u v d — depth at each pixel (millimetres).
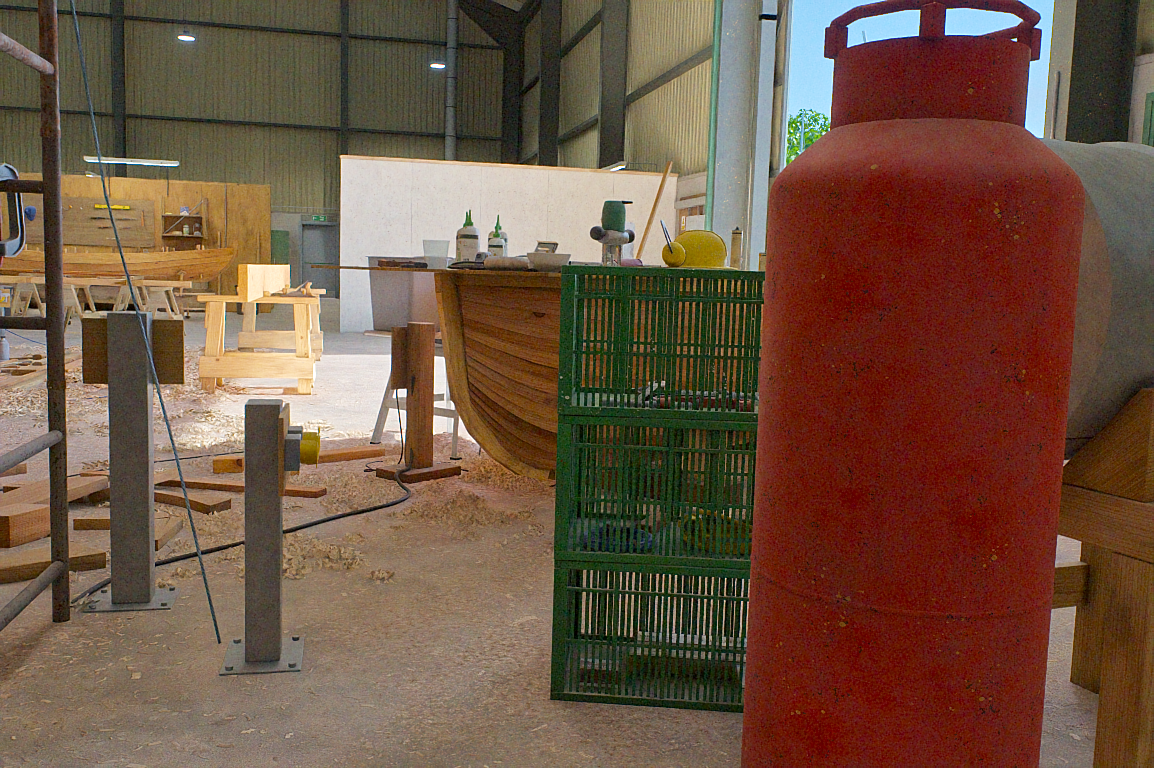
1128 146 1873
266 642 2470
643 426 2235
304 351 7624
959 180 1137
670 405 2229
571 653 2311
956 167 1140
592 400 2243
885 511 1187
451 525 3866
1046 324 1180
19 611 2361
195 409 6671
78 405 6288
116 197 19069
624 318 2214
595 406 2242
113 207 19030
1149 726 1673
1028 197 1147
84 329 2834
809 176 1229
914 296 1156
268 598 2460
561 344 2226
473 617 2851
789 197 1260
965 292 1147
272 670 2423
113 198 19060
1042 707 1298
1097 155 1737
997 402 1166
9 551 3343
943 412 1163
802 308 1240
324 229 29613
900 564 1188
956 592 1184
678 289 2202
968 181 1136
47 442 2548
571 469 2512
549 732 2155
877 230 1167
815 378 1228
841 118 1283
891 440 1178
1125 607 1684
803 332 1240
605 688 2312
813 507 1238
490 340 3724
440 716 2214
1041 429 1198
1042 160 1172
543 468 4103
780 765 1296
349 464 4978
